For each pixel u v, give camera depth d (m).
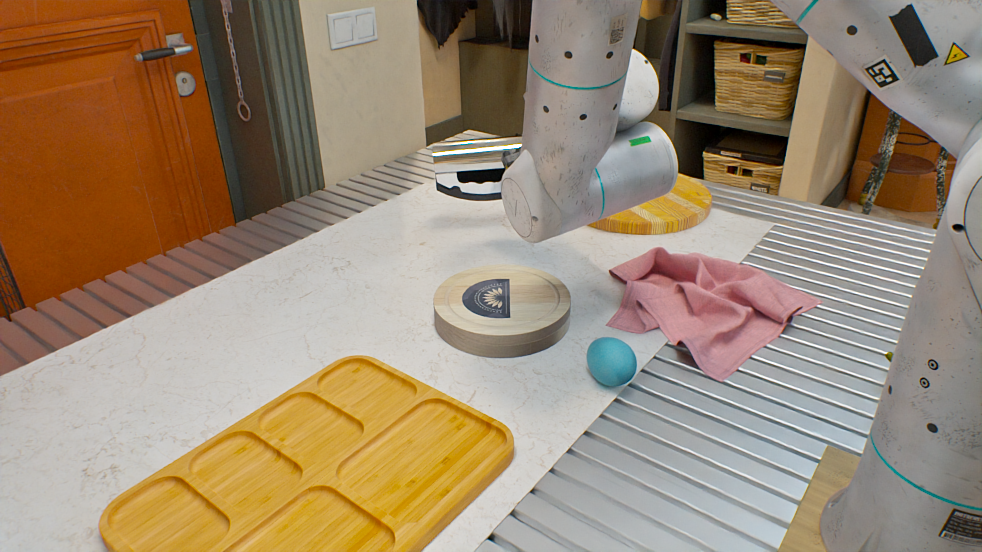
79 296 1.114
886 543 0.589
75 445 0.806
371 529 0.680
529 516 0.704
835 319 1.012
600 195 0.829
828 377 0.893
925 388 0.526
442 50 4.019
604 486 0.737
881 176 2.791
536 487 0.738
